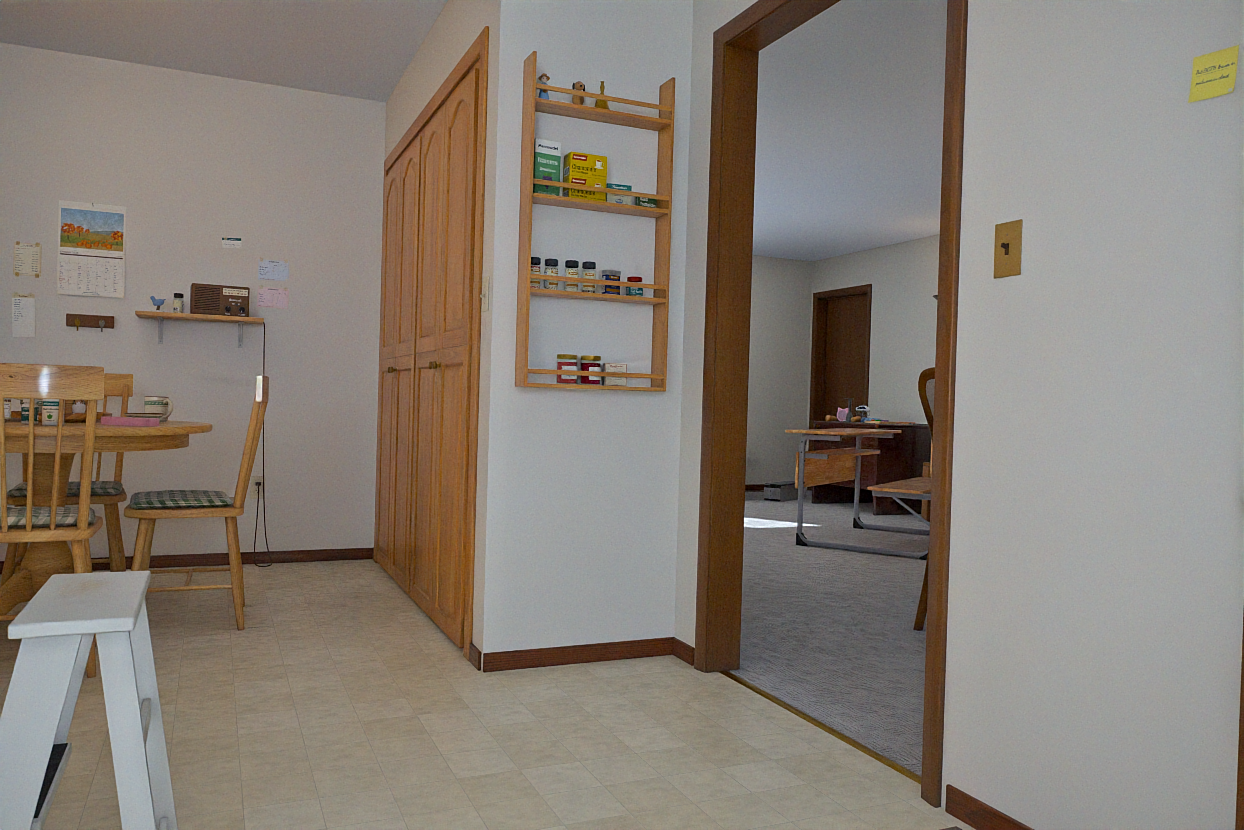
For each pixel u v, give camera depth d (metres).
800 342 9.809
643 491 3.181
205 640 3.239
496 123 2.953
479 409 3.065
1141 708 1.618
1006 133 1.924
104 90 4.387
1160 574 1.591
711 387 3.019
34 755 1.254
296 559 4.775
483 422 3.016
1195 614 1.534
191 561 4.575
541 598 3.039
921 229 7.937
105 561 3.824
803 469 5.866
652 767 2.227
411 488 3.988
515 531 2.997
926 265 8.261
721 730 2.494
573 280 2.951
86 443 2.749
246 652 3.105
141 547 3.289
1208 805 1.507
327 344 4.824
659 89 3.167
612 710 2.630
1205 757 1.513
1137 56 1.653
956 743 2.014
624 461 3.149
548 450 3.037
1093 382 1.721
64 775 2.083
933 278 8.177
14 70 4.239
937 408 2.074
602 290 3.045
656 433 3.196
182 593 3.972
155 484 4.513
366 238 4.892
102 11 3.834
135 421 3.144
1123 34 1.680
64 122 4.324
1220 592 1.496
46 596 1.398
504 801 2.015
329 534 4.850
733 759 2.293
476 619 3.041
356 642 3.270
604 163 3.006
